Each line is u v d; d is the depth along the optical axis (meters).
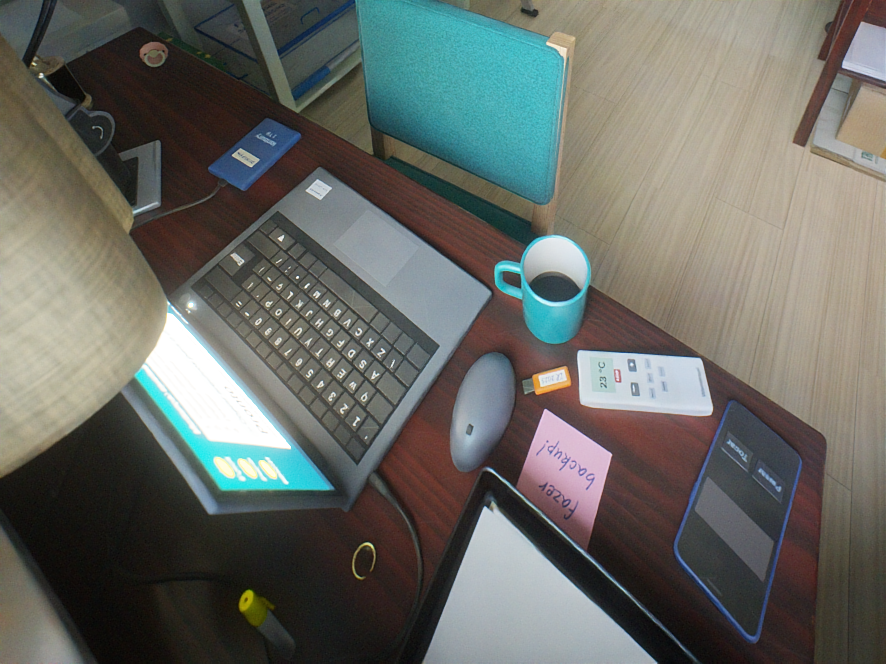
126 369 0.408
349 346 0.676
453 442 0.605
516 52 0.898
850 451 1.252
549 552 0.562
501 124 0.986
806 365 1.365
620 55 2.205
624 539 0.569
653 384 0.644
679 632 0.530
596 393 0.637
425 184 1.179
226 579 0.557
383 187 0.867
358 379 0.650
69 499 0.611
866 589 1.114
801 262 1.552
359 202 0.826
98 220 0.367
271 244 0.778
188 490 0.607
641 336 0.699
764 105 1.993
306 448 0.602
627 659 0.501
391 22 1.006
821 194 1.715
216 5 2.019
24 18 1.450
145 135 0.961
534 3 2.484
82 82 1.064
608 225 1.632
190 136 0.956
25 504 0.612
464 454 0.596
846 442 1.263
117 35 1.516
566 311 0.643
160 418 0.446
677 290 1.490
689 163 1.800
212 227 0.824
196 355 0.609
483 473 0.603
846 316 1.450
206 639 0.537
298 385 0.649
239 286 0.737
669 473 0.604
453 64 0.971
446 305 0.710
